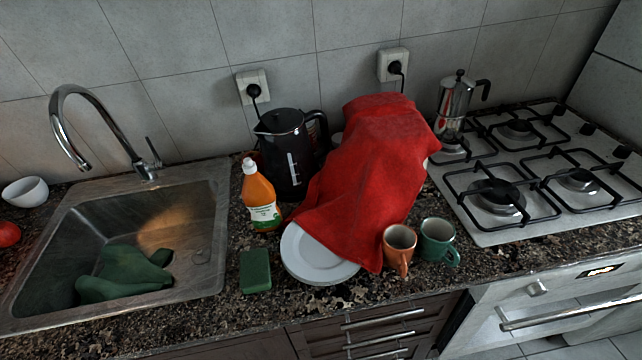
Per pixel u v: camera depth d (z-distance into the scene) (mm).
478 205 753
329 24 797
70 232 884
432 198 796
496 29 885
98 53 751
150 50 766
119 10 697
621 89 896
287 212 807
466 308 805
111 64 773
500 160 869
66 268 842
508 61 967
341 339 852
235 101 901
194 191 961
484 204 758
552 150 838
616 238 663
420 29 847
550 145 882
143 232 1029
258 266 658
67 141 626
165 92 847
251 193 665
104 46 742
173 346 592
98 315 640
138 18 714
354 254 653
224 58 811
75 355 588
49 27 697
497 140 910
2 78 753
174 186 935
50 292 779
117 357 583
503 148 887
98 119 868
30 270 744
